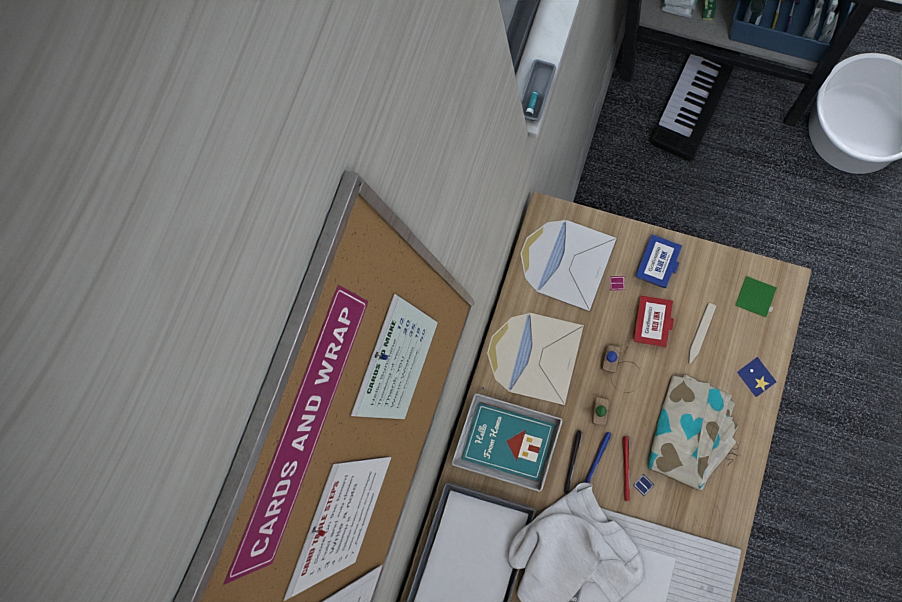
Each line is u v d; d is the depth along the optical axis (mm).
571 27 1417
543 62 1379
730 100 2394
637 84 2406
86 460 428
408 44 701
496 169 1200
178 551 552
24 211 345
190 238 454
